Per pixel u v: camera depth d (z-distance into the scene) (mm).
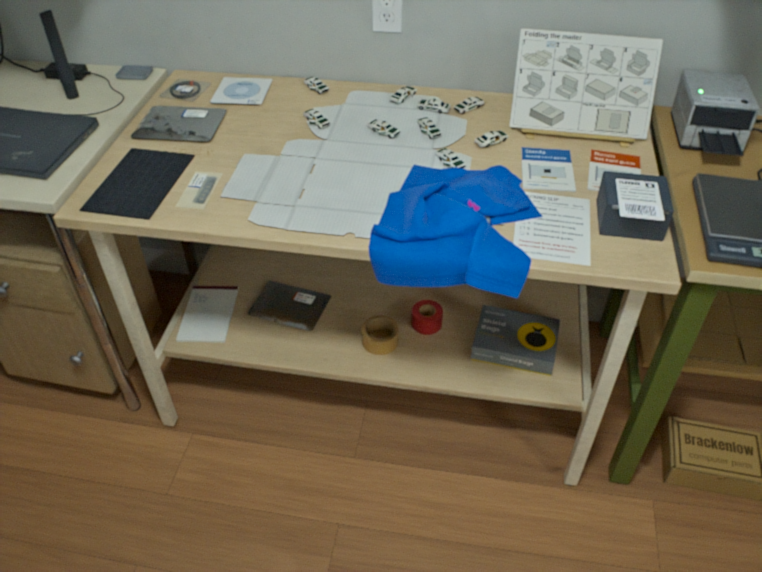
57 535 1676
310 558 1633
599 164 1460
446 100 1669
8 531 1683
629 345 1796
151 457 1837
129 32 1766
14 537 1672
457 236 1281
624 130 1516
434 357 1739
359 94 1689
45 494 1758
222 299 1887
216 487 1771
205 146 1537
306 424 1910
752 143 1524
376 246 1275
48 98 1712
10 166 1446
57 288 1619
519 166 1464
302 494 1755
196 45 1760
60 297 1641
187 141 1553
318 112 1582
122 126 1629
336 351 1757
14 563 1623
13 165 1449
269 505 1734
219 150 1524
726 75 1509
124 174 1451
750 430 1870
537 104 1530
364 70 1728
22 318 1745
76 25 1777
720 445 1750
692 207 1357
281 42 1714
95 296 1649
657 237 1275
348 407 1949
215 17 1697
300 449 1852
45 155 1474
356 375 1701
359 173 1447
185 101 1685
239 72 1793
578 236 1296
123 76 1766
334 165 1470
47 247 1634
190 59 1791
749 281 1219
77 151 1532
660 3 1489
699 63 1563
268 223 1331
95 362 1810
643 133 1511
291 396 1979
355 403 1959
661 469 1790
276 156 1498
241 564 1623
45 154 1477
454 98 1676
